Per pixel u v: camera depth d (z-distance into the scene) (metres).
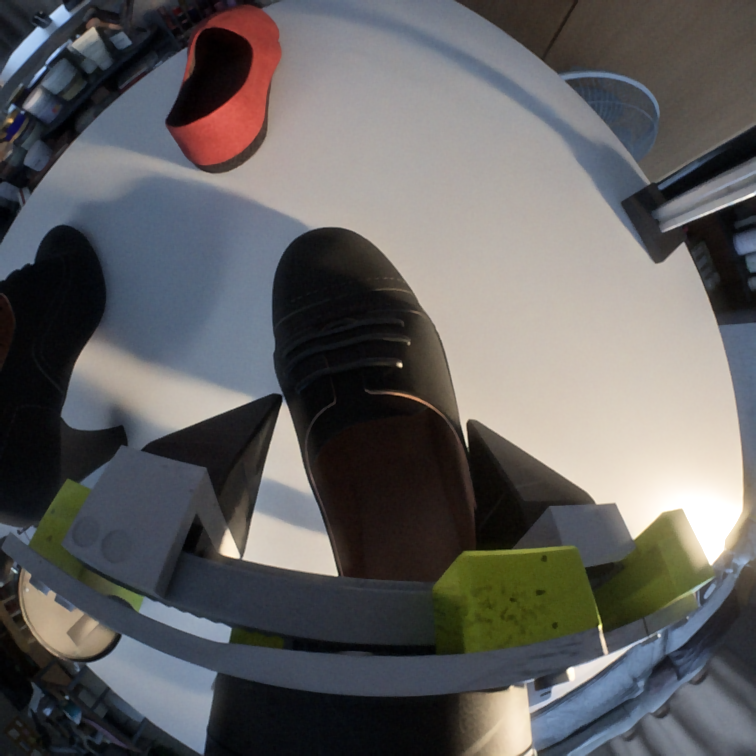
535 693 0.206
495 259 0.189
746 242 0.423
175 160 0.181
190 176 0.182
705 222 0.645
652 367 0.195
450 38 0.174
